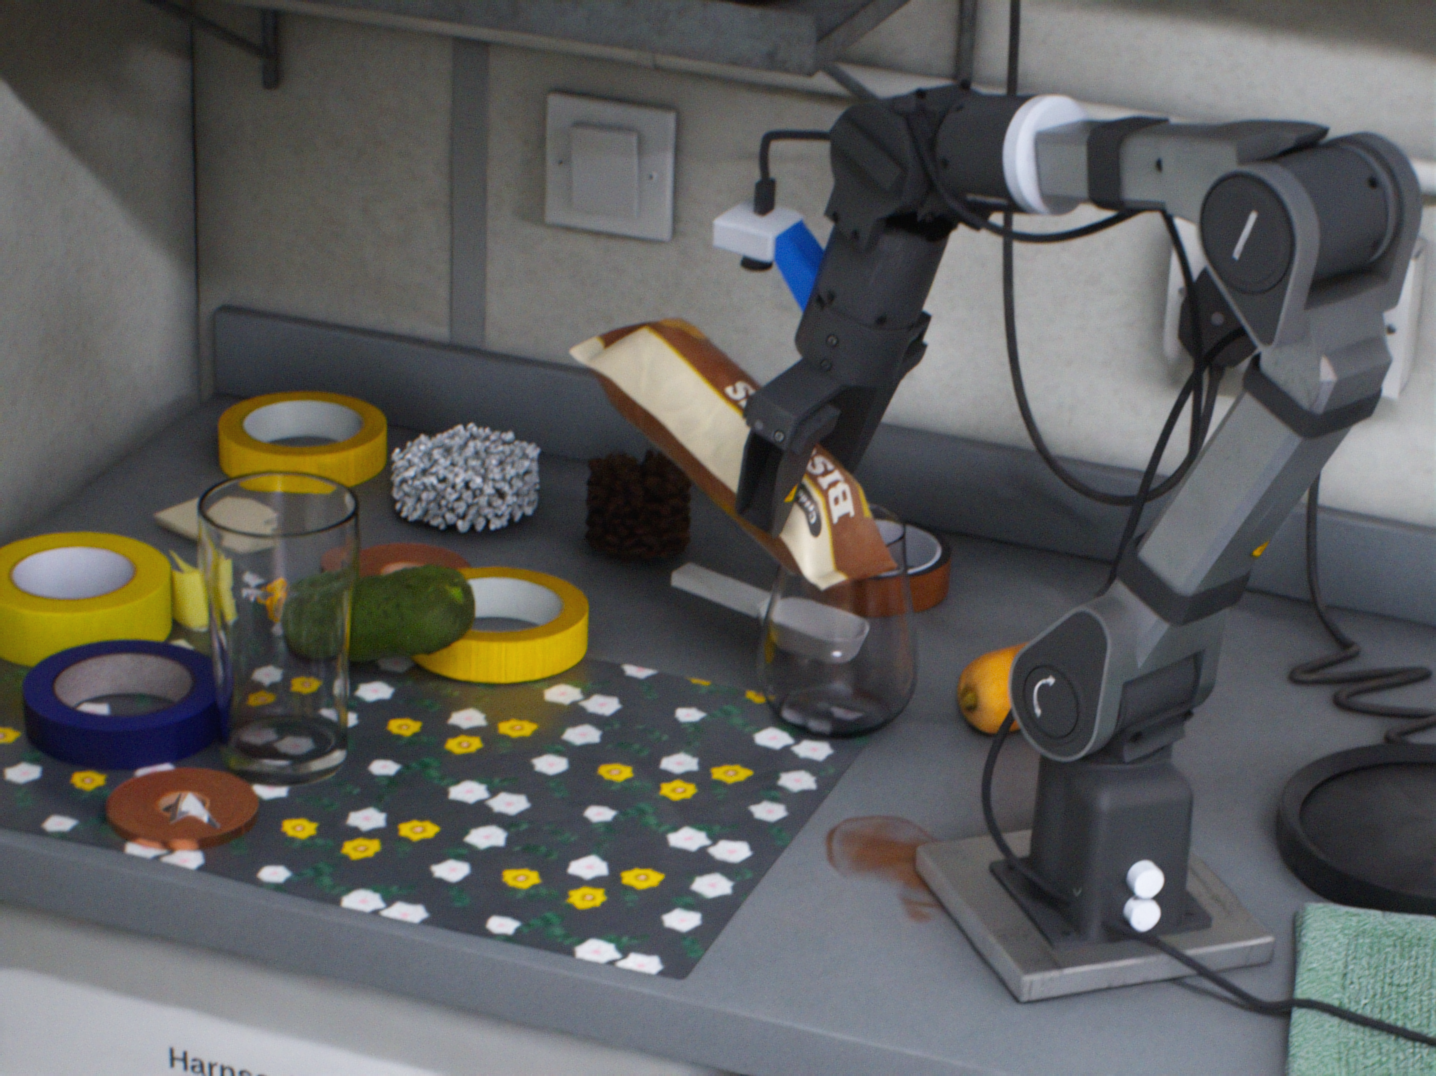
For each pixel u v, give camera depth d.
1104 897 1.924
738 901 1.983
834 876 2.014
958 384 2.380
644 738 2.136
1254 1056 1.885
